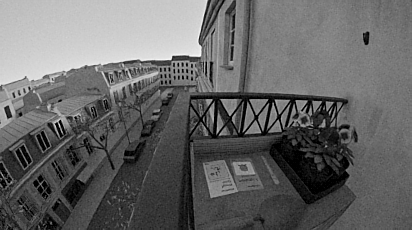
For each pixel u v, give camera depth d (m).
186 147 0.145
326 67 0.540
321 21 0.509
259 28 1.260
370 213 0.235
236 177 0.336
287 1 0.754
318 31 0.549
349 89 0.410
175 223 0.070
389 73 0.197
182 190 0.093
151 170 0.109
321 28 0.522
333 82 0.505
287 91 0.917
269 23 1.058
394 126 0.189
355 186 0.349
